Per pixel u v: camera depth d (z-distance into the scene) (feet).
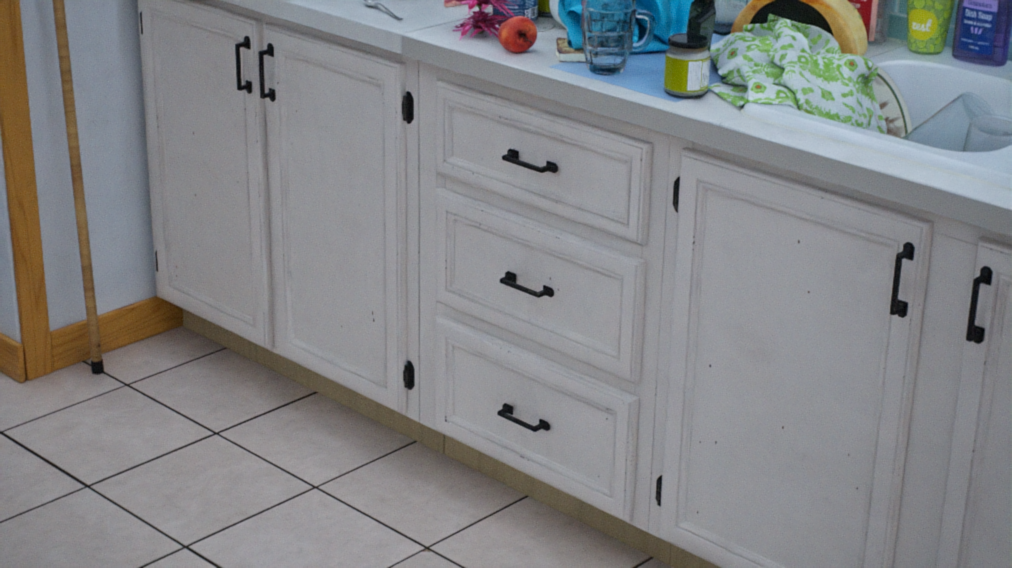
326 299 12.065
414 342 11.597
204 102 12.420
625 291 10.053
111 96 12.862
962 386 8.650
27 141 12.388
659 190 9.754
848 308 9.032
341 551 10.928
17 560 10.769
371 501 11.487
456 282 11.083
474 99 10.480
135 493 11.528
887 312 8.845
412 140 11.064
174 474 11.765
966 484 8.792
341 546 10.980
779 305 9.339
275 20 11.684
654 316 10.041
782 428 9.556
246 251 12.561
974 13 9.909
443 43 10.472
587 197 10.095
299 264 12.168
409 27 10.786
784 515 9.718
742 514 9.934
